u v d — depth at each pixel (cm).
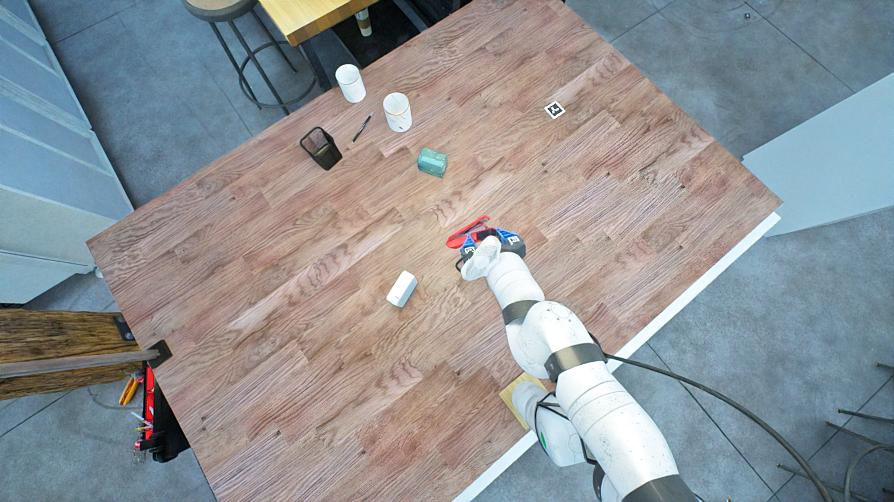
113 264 96.6
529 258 96.5
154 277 95.6
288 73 207.6
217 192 102.2
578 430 32.3
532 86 111.2
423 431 85.2
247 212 100.5
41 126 157.7
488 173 103.3
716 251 96.7
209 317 92.7
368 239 98.1
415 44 115.8
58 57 211.6
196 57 211.0
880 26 214.4
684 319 168.9
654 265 95.8
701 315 169.4
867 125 130.5
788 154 159.7
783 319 168.7
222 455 84.1
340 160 104.7
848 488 128.2
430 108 109.3
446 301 93.5
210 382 88.5
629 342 90.8
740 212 99.7
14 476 152.8
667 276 94.9
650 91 110.5
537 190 101.8
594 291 94.0
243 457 84.0
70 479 152.4
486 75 112.4
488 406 86.6
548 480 151.3
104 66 209.6
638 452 27.2
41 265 149.0
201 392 87.8
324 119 108.4
